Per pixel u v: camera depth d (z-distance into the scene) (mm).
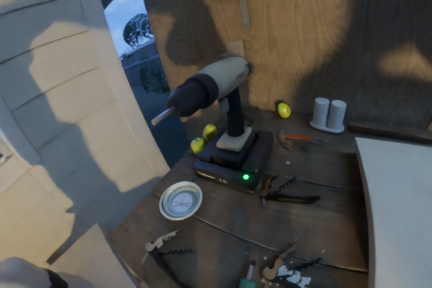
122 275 278
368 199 168
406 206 126
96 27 424
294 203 262
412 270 64
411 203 124
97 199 531
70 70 391
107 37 474
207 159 354
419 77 234
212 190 334
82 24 379
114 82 546
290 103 534
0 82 199
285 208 259
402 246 92
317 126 420
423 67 213
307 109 511
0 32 158
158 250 231
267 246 210
